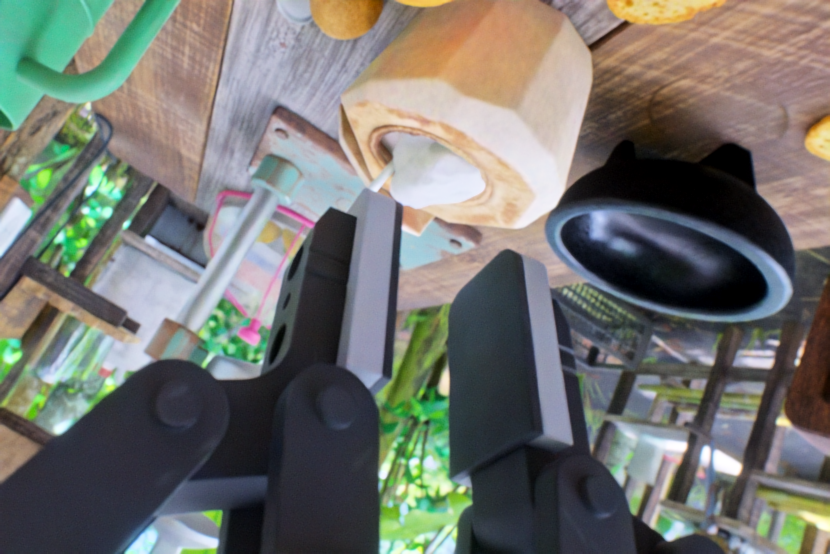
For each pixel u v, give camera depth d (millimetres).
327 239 98
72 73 869
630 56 309
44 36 296
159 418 63
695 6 262
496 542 89
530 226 522
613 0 279
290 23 434
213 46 523
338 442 71
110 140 981
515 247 573
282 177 615
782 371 2016
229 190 883
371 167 359
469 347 111
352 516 66
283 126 555
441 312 3741
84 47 678
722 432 3436
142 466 61
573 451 92
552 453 90
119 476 59
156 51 591
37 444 1524
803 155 309
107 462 60
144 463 61
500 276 110
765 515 3933
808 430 170
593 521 79
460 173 302
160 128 796
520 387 92
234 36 490
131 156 1004
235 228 609
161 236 1919
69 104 879
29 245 1016
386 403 3764
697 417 2208
